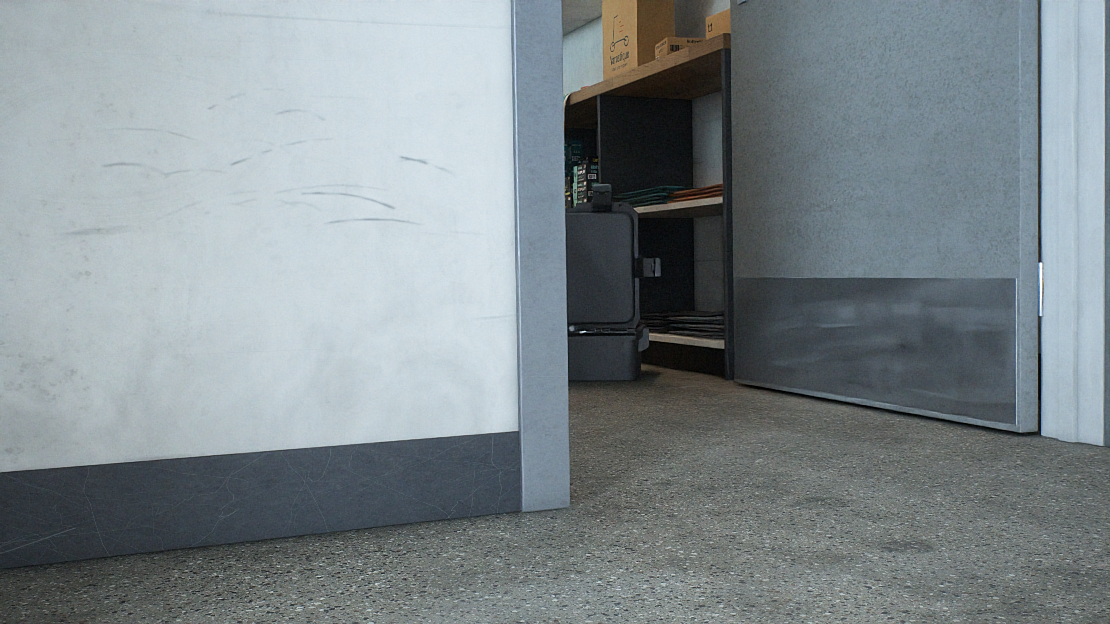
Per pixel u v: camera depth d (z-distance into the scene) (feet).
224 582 3.386
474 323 4.216
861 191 7.116
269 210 3.898
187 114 3.779
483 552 3.692
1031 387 5.916
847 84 7.221
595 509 4.320
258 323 3.894
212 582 3.388
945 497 4.431
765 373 8.262
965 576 3.315
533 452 4.286
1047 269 5.872
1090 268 5.614
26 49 3.576
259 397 3.902
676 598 3.144
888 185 6.860
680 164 11.726
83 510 3.671
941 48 6.377
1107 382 5.546
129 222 3.715
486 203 4.221
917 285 6.628
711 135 11.420
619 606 3.079
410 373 4.120
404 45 4.076
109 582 3.407
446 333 4.172
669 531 3.941
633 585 3.280
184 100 3.774
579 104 11.970
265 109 3.882
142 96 3.720
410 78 4.088
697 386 8.671
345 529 4.026
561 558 3.599
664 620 2.951
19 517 3.595
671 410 7.252
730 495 4.540
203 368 3.824
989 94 6.032
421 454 4.133
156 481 3.760
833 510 4.232
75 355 3.660
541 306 4.282
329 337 3.995
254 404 3.896
